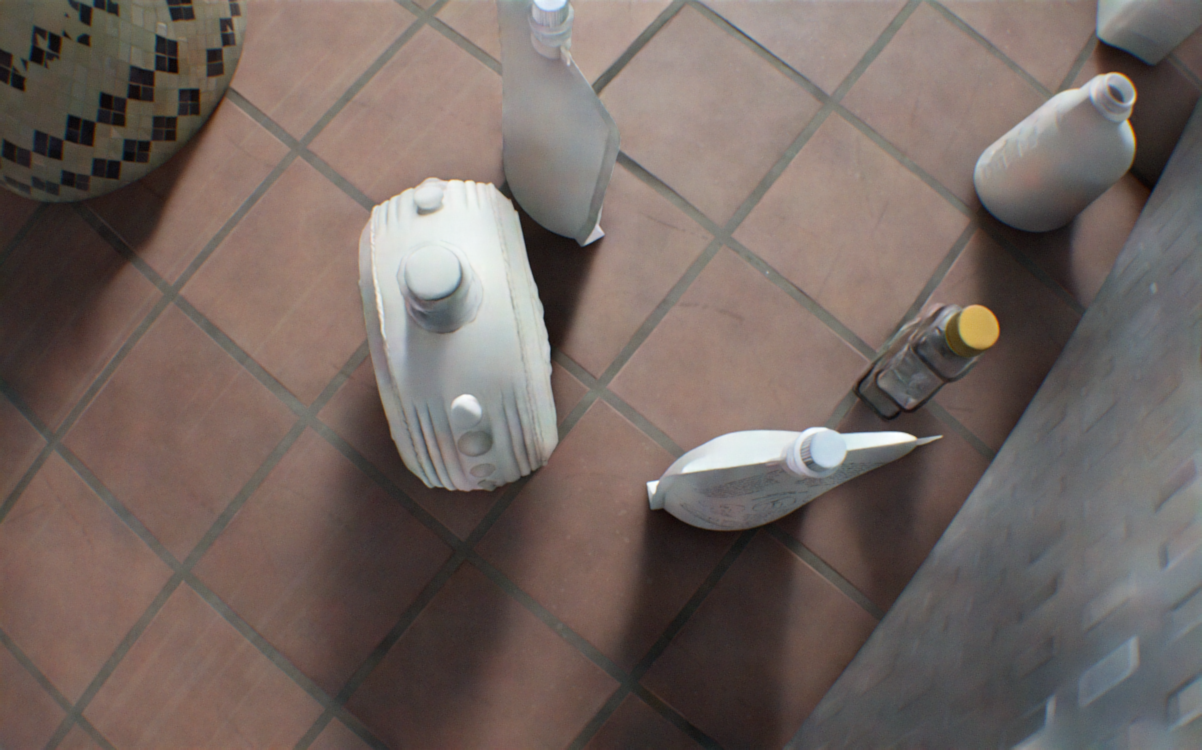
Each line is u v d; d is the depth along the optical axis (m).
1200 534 0.351
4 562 0.666
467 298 0.492
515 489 0.689
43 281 0.704
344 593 0.673
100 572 0.668
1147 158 0.752
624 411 0.700
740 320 0.714
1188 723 0.276
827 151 0.739
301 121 0.731
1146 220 0.692
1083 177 0.615
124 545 0.672
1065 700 0.366
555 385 0.702
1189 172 0.655
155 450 0.685
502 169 0.728
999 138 0.748
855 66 0.754
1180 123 0.760
